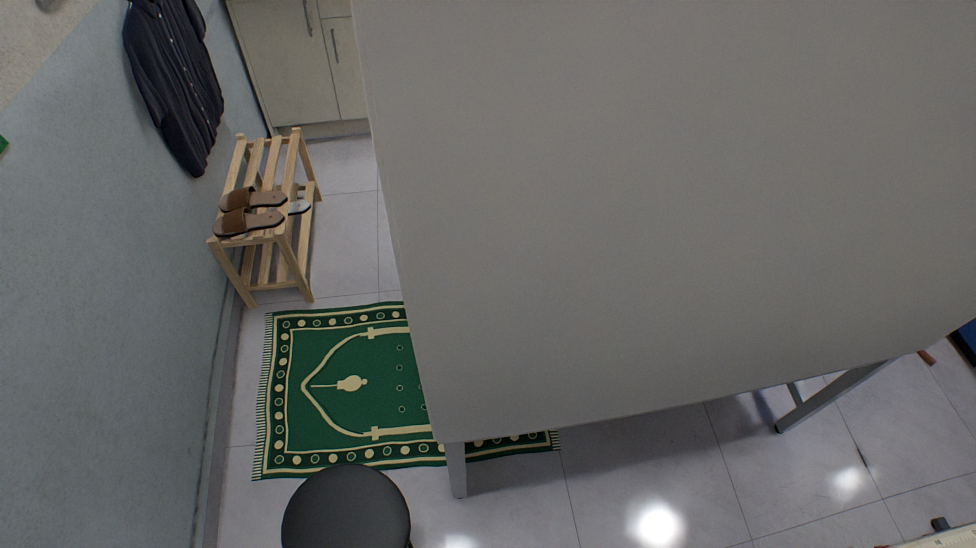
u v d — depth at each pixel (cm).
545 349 69.5
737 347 83.5
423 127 35.6
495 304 57.4
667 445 171.4
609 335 69.5
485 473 162.5
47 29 91.3
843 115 41.0
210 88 163.9
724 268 60.0
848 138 43.7
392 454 163.8
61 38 95.0
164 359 128.6
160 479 117.6
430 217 43.6
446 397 77.8
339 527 108.7
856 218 56.0
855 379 135.0
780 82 37.0
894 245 63.8
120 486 101.3
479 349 66.0
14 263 79.9
